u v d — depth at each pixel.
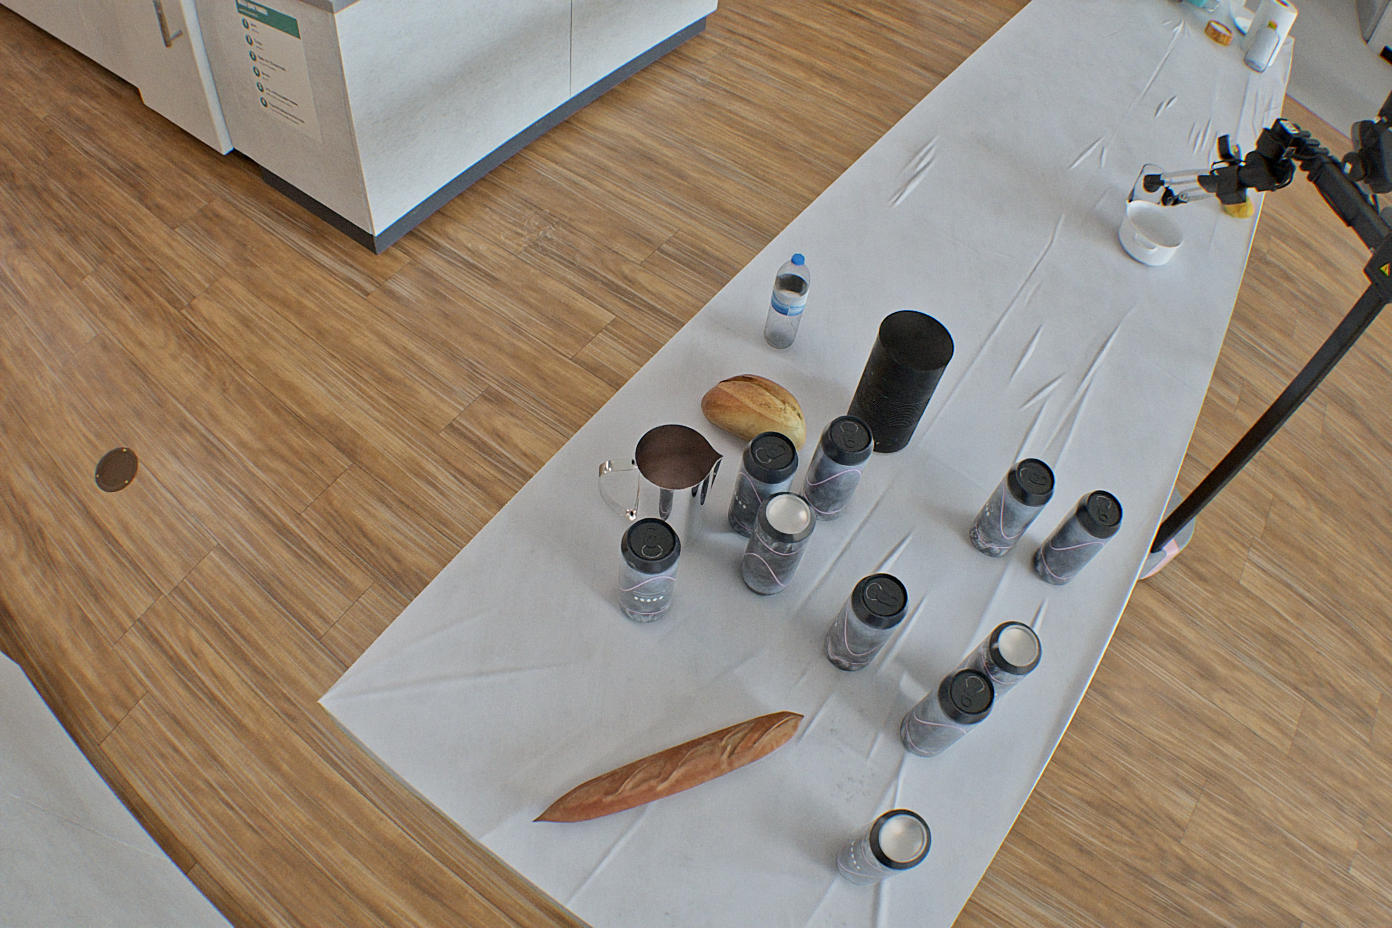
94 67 2.956
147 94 2.589
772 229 2.605
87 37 2.709
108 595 1.843
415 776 1.008
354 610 1.900
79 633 1.783
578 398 2.237
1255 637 2.028
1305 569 2.149
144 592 1.860
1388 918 1.601
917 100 3.049
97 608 1.822
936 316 1.452
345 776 1.707
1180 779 1.821
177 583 1.882
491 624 1.120
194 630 1.829
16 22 3.224
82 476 1.996
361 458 2.099
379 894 1.587
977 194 1.633
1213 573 2.120
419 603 1.124
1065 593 1.205
